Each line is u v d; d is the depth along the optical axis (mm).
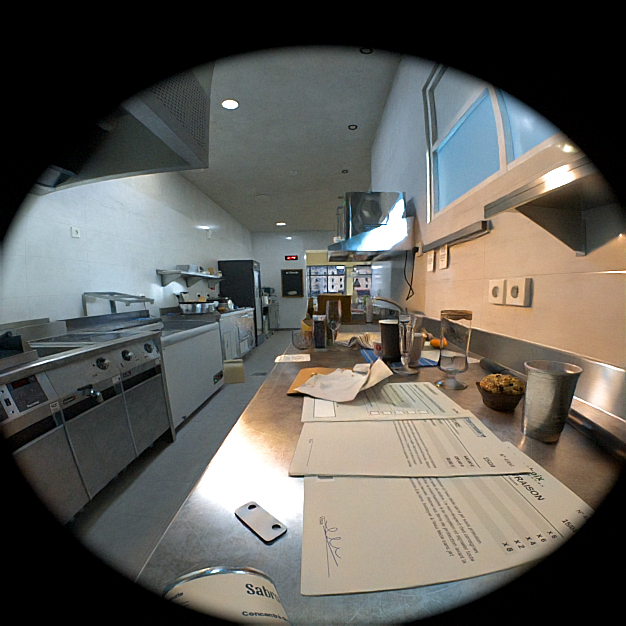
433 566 206
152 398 1715
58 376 1053
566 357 582
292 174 3711
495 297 871
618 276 455
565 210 525
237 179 3902
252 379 3460
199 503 290
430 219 1479
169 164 1483
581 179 323
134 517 1207
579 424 402
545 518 242
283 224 6711
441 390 641
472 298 1049
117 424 1379
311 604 177
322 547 233
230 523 263
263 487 321
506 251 822
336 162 3440
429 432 444
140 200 2773
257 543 239
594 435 364
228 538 243
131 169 1486
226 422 2291
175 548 226
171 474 1577
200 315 3218
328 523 263
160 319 2984
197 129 1350
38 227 1607
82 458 1119
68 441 1053
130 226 2647
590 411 482
